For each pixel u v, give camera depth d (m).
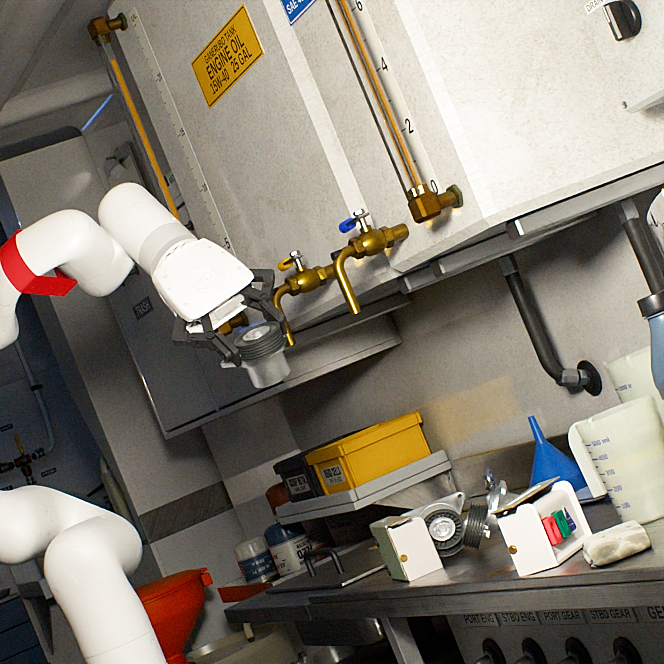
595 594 1.622
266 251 2.554
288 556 3.292
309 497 3.119
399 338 2.952
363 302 2.678
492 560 2.055
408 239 2.133
